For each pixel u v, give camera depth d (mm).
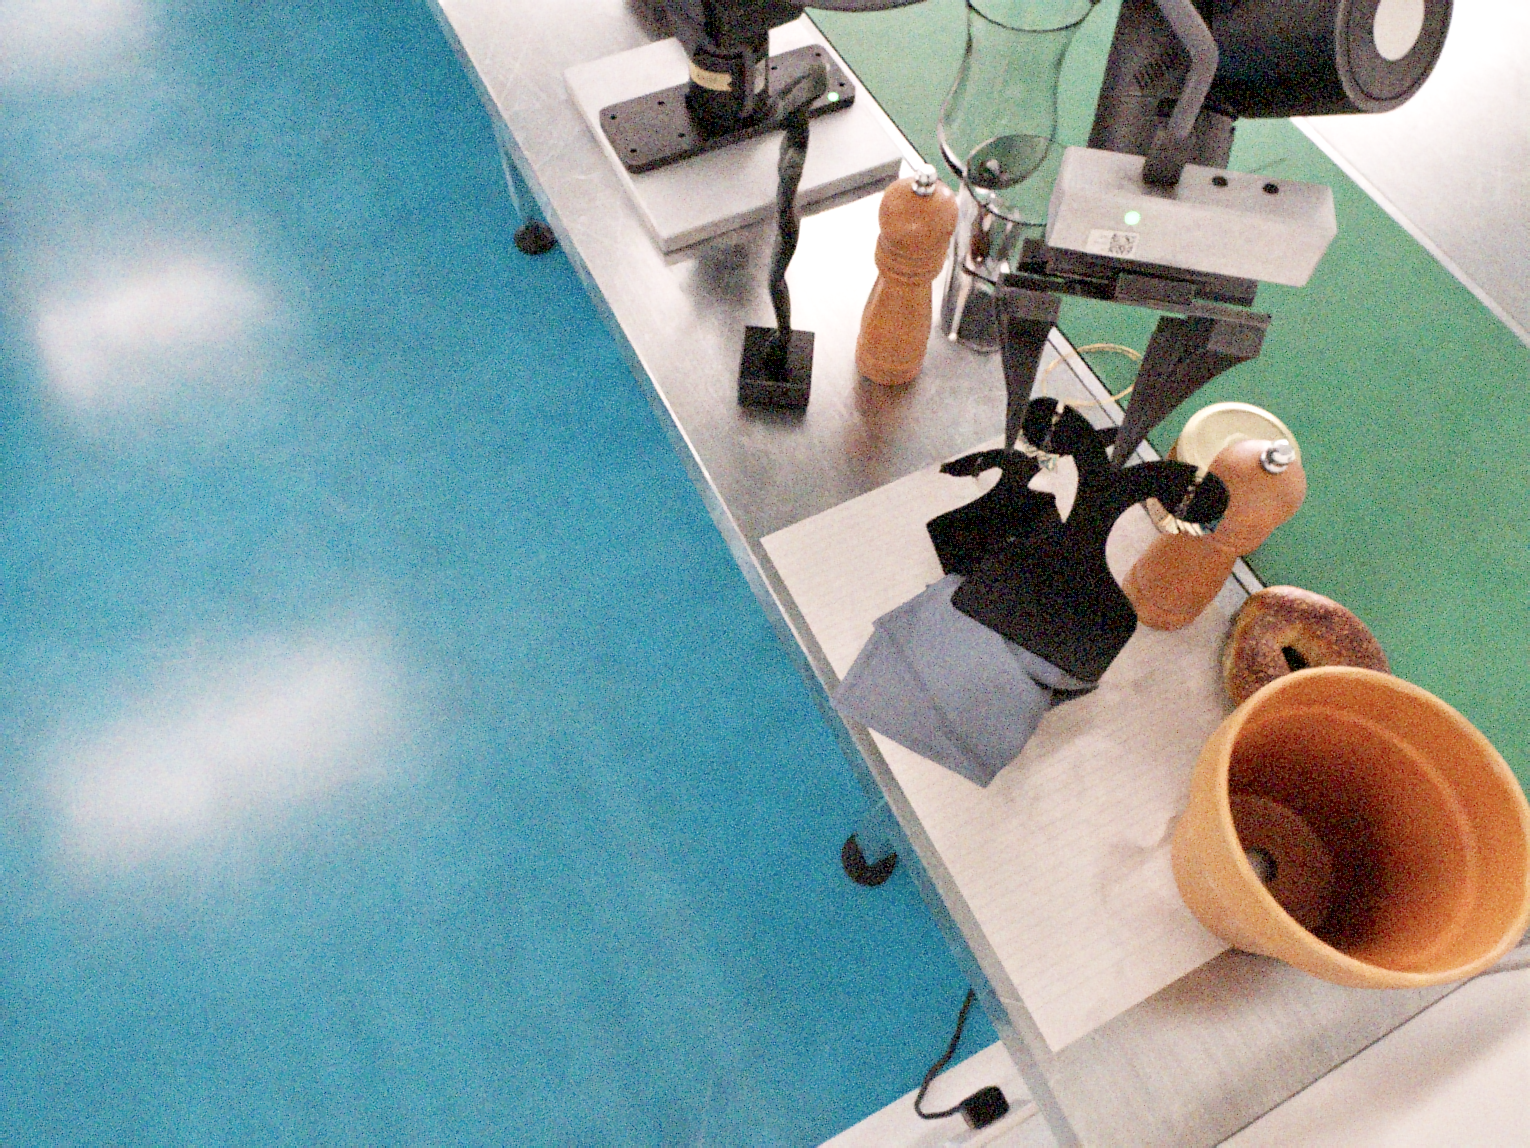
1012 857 569
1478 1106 380
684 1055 1217
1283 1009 537
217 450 1586
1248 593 649
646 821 1342
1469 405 718
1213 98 397
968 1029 1237
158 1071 1195
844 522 664
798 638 627
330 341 1688
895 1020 1240
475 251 1785
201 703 1400
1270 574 653
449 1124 1178
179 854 1308
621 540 1531
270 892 1289
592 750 1383
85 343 1673
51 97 1934
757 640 1463
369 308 1721
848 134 807
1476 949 439
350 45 2022
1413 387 724
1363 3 330
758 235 777
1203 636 634
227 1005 1229
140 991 1234
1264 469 507
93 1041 1208
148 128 1903
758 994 1249
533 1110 1187
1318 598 621
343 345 1685
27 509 1530
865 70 863
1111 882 564
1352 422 709
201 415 1615
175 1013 1224
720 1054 1218
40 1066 1195
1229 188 344
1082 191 342
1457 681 622
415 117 1934
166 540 1512
